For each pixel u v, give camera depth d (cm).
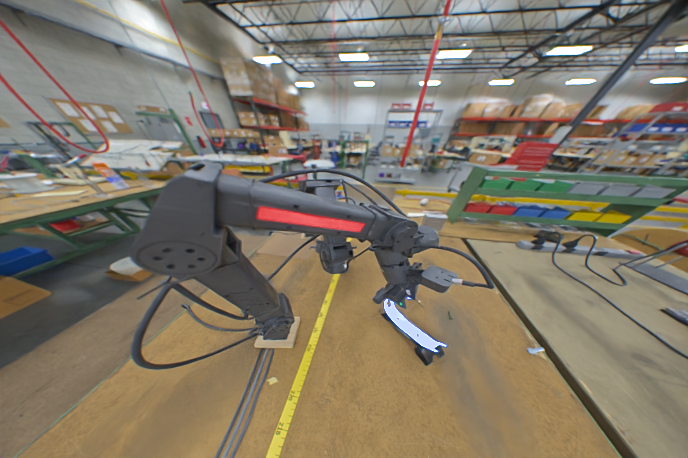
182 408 30.9
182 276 17.3
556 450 27.7
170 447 27.0
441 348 37.9
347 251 44.7
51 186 149.8
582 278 62.7
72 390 90.4
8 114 330.6
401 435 28.7
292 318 33.5
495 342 42.2
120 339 112.9
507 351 40.4
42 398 87.4
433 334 43.5
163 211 11.4
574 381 36.3
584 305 52.3
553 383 35.3
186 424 29.2
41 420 80.9
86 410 30.4
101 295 143.0
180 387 33.4
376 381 34.9
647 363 38.9
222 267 17.9
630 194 75.9
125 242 211.2
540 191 78.7
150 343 40.2
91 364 100.6
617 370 37.6
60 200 121.3
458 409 31.6
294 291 54.4
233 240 20.9
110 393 32.4
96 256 186.7
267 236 231.3
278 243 77.6
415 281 36.9
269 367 36.6
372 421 30.0
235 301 23.7
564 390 34.3
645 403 32.9
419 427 29.5
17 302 128.6
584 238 88.8
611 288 58.7
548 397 33.4
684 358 40.0
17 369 97.7
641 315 49.8
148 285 152.8
